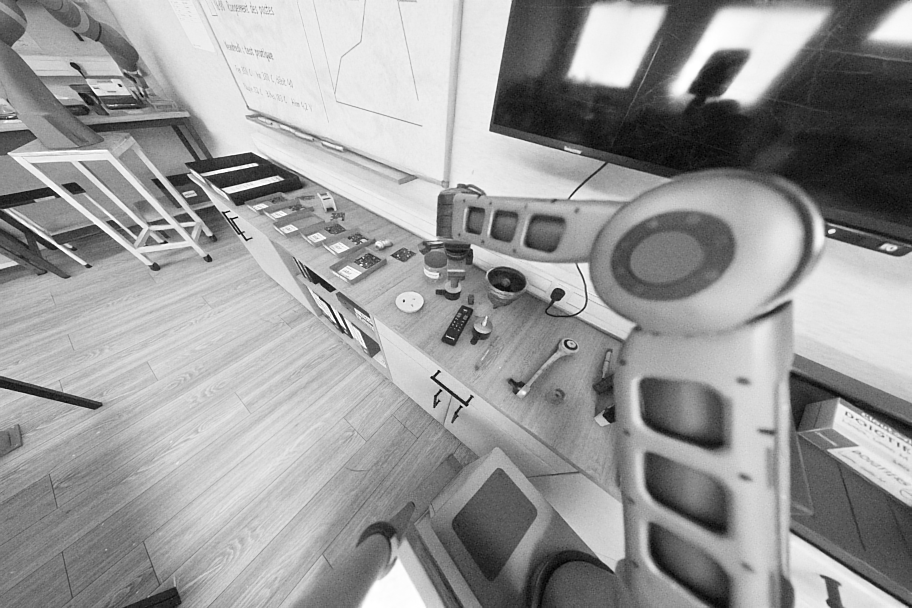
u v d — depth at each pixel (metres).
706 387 0.147
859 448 0.310
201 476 1.042
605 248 0.178
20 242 1.797
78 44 1.612
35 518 0.921
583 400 0.591
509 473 0.493
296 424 1.206
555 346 0.695
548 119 0.444
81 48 1.626
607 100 0.383
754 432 0.133
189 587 0.838
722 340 0.138
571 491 0.654
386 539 0.262
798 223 0.111
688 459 0.159
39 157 1.237
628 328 0.637
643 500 0.186
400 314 0.731
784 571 0.179
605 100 0.384
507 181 0.647
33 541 0.881
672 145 0.369
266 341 1.508
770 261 0.117
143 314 1.572
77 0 1.435
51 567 0.844
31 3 1.445
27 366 1.296
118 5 1.498
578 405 0.582
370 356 1.370
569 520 0.831
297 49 0.806
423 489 0.955
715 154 0.348
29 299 1.583
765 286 0.120
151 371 1.328
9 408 1.158
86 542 0.889
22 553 0.860
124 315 1.556
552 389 0.604
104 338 1.439
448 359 0.639
